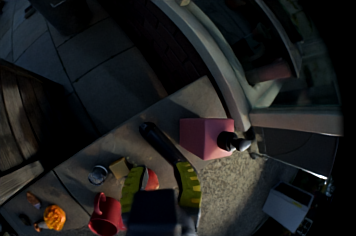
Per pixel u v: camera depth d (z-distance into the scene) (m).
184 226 0.050
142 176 0.128
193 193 0.083
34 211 0.307
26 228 0.312
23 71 0.376
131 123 0.305
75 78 0.811
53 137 0.479
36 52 0.754
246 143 0.135
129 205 0.088
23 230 0.312
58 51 0.777
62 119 0.627
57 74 0.795
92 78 0.820
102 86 0.830
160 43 0.510
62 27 0.636
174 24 0.332
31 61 0.757
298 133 0.282
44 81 0.562
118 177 0.288
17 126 0.281
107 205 0.275
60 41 0.768
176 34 0.368
